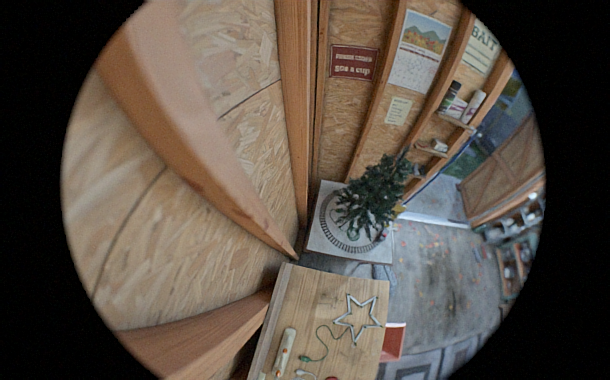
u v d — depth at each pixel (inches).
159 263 4.37
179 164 4.15
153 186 4.16
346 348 16.62
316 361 15.04
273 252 25.65
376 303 21.95
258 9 5.92
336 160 49.65
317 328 19.70
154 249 4.19
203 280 7.51
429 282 43.32
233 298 11.74
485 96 13.73
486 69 10.37
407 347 27.38
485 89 13.17
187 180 5.39
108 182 2.26
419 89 22.35
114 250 2.33
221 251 9.62
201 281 7.30
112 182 2.41
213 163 4.04
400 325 27.72
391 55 17.51
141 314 2.65
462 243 51.35
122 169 2.75
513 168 29.81
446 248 51.74
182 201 5.83
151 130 2.76
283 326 20.03
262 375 10.88
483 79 12.40
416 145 30.81
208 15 3.36
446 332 25.92
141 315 2.62
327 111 34.94
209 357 3.35
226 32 4.94
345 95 29.97
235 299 12.17
